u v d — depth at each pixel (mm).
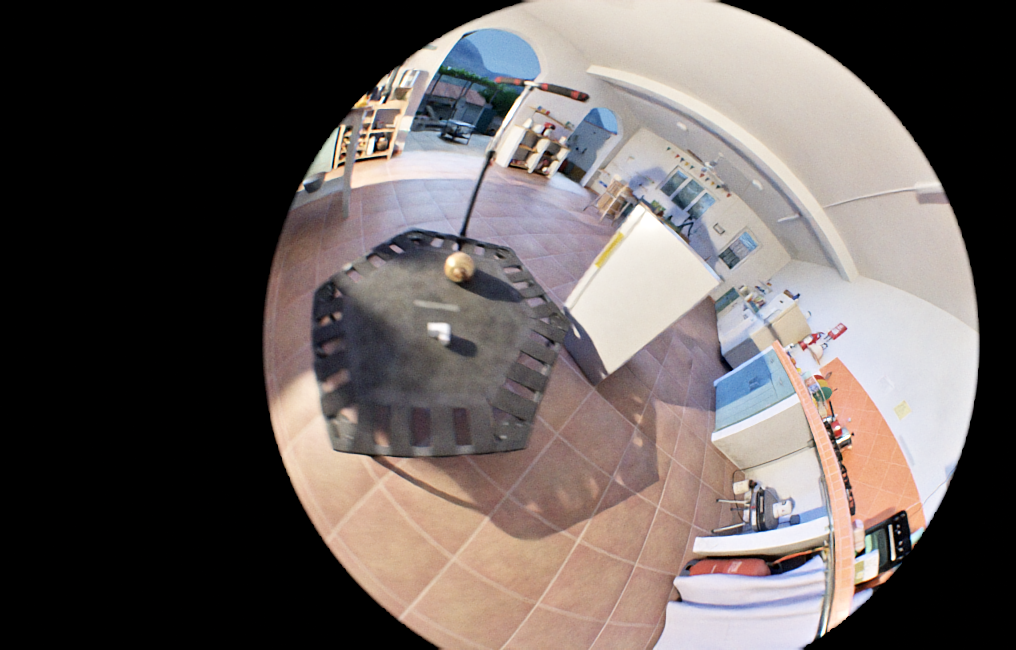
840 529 248
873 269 1195
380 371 299
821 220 1651
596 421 1007
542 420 829
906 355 578
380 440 312
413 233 548
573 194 3774
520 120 1949
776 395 1297
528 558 404
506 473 590
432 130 1819
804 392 1064
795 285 3340
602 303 931
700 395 1881
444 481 417
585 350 1079
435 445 329
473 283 689
